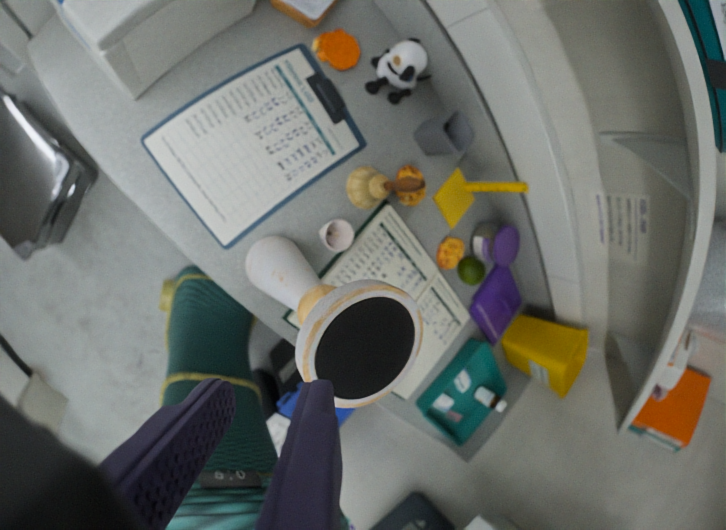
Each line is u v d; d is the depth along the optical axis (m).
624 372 0.673
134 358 1.118
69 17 0.101
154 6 0.155
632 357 0.576
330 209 0.495
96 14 0.113
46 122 0.662
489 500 0.688
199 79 0.340
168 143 0.341
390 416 1.184
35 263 0.779
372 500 0.917
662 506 0.221
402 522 0.721
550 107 0.396
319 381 0.098
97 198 0.912
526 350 0.785
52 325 0.864
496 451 0.806
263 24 0.356
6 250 0.655
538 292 0.831
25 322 0.763
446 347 0.719
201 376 0.637
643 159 0.264
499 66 0.372
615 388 0.664
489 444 0.841
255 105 0.389
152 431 0.060
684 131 0.194
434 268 0.626
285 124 0.419
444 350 0.718
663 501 0.233
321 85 0.418
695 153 0.120
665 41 0.098
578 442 0.640
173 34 0.234
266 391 1.230
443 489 0.810
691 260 0.162
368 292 0.182
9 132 0.383
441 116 0.490
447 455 0.904
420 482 0.879
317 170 0.463
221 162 0.387
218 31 0.319
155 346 1.166
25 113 0.478
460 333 0.756
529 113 0.404
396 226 0.552
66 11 0.084
